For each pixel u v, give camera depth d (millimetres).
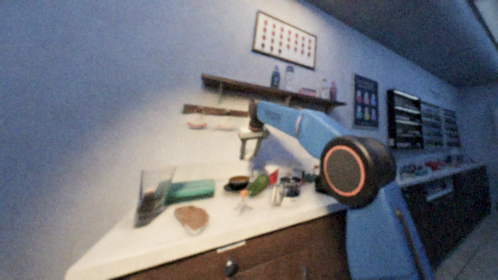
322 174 288
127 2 744
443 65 2385
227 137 900
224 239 434
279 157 1053
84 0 672
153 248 362
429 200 1458
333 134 308
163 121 760
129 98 708
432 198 1495
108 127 663
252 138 673
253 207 577
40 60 593
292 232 563
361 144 247
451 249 1630
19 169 543
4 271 507
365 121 1580
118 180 660
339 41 1528
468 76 2737
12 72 559
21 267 523
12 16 573
